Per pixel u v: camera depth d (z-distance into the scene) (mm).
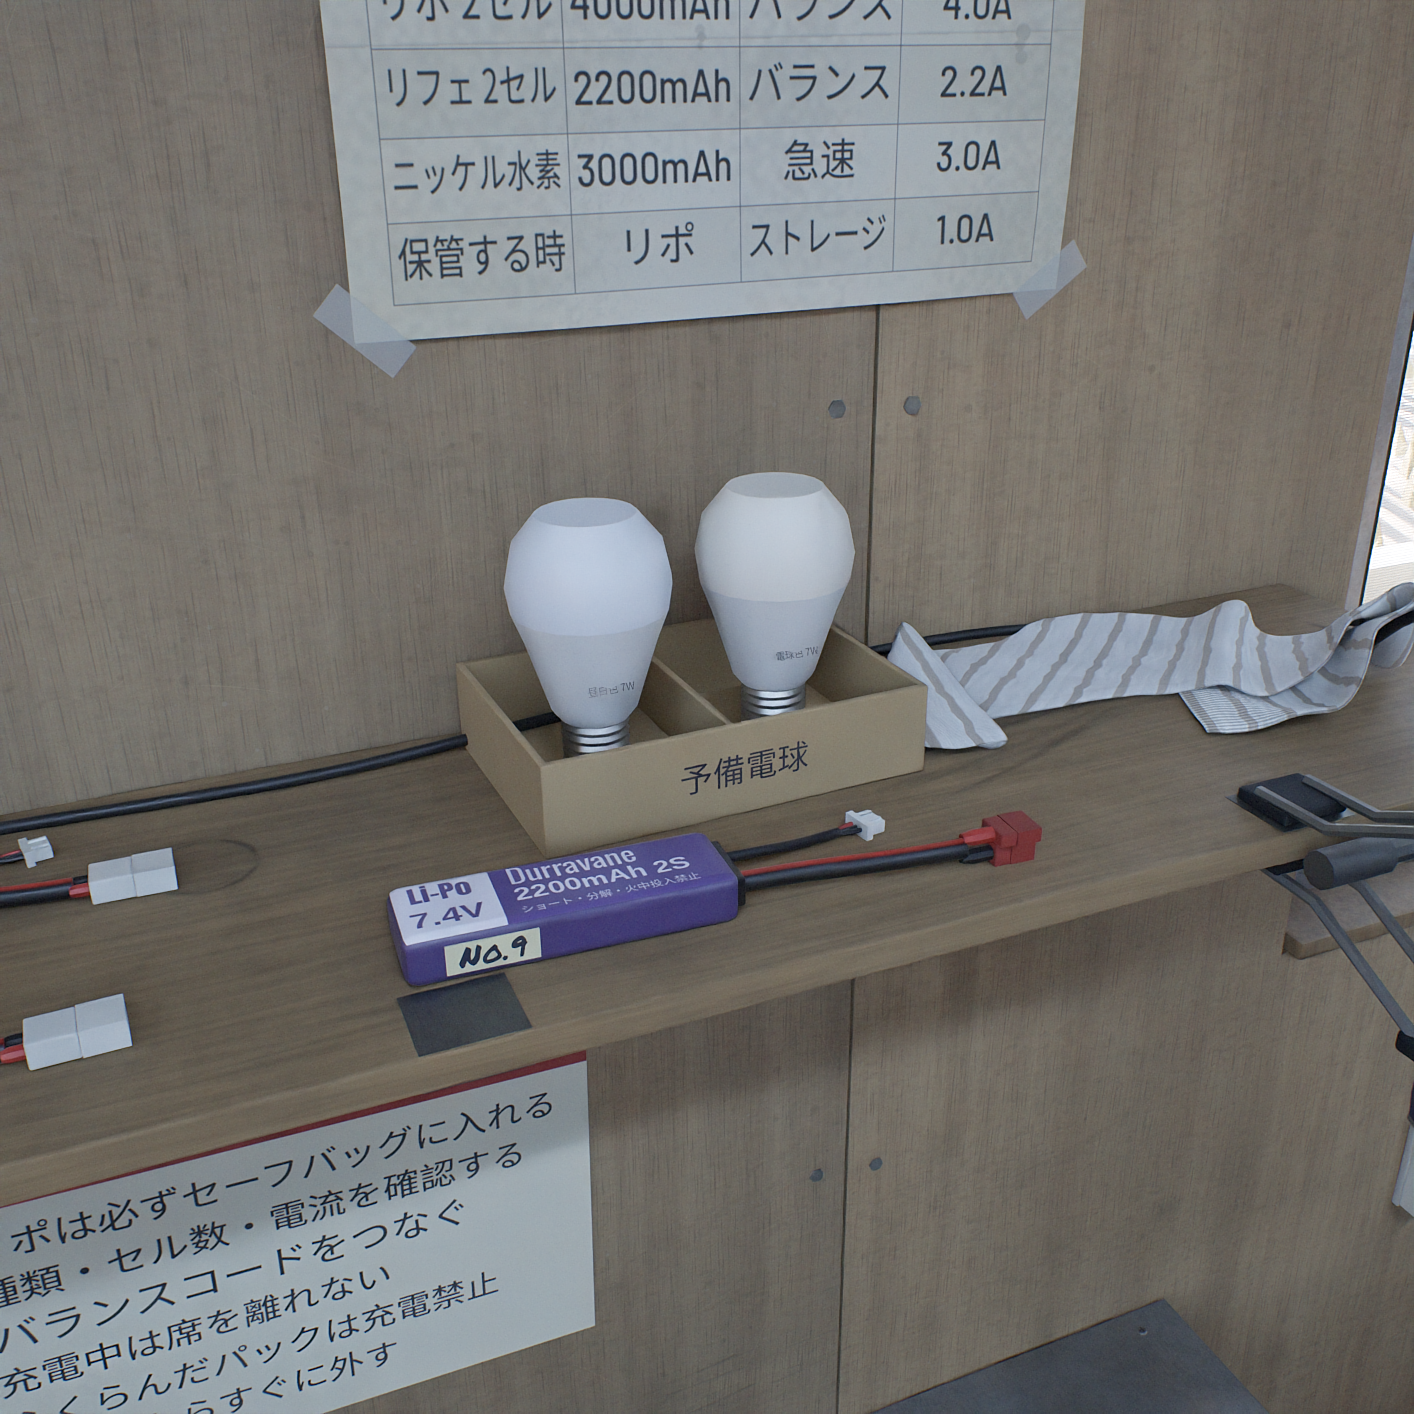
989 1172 810
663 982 415
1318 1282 992
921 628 648
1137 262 619
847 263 562
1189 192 615
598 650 487
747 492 512
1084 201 597
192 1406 653
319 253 489
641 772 483
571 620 479
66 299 464
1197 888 788
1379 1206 985
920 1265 818
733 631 527
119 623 510
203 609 519
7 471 477
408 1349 690
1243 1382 1003
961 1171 801
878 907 449
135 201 462
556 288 521
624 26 497
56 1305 605
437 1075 388
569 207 513
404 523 536
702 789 496
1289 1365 1019
